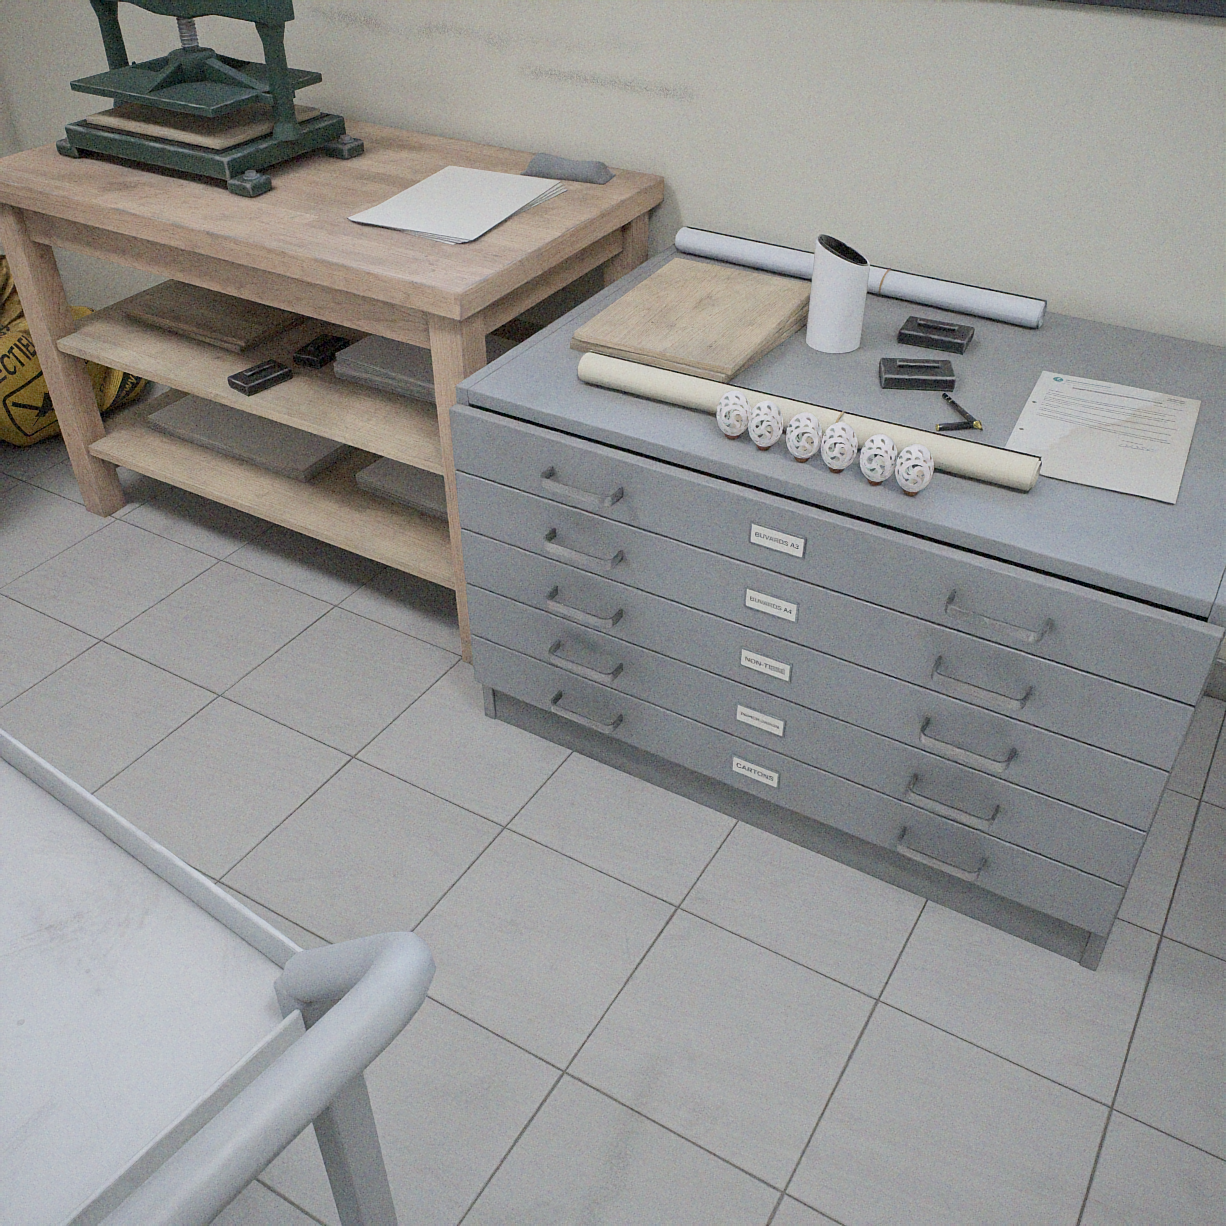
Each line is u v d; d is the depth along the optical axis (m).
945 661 1.469
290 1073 0.425
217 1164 0.401
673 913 1.726
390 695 2.104
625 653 1.760
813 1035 1.566
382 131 2.326
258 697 2.101
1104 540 1.369
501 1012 1.595
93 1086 0.572
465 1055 1.545
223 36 2.468
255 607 2.309
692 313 1.790
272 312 2.372
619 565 1.671
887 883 1.766
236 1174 0.403
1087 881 1.535
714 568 1.584
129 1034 0.594
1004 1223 1.372
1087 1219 1.375
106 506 2.556
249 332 2.298
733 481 1.678
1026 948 1.673
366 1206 0.695
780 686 1.634
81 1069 0.579
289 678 2.141
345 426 2.049
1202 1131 1.459
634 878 1.775
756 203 2.054
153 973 0.623
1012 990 1.619
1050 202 1.807
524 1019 1.587
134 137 2.092
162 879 0.672
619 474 1.583
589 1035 1.569
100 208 2.002
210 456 2.430
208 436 2.438
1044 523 1.397
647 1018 1.587
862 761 1.628
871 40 1.818
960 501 1.436
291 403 2.117
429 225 1.889
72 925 0.647
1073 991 1.617
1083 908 1.562
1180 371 1.710
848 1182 1.410
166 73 2.067
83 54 2.706
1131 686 1.358
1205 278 1.752
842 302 1.714
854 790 1.665
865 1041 1.558
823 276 1.704
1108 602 1.316
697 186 2.094
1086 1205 1.388
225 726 2.042
